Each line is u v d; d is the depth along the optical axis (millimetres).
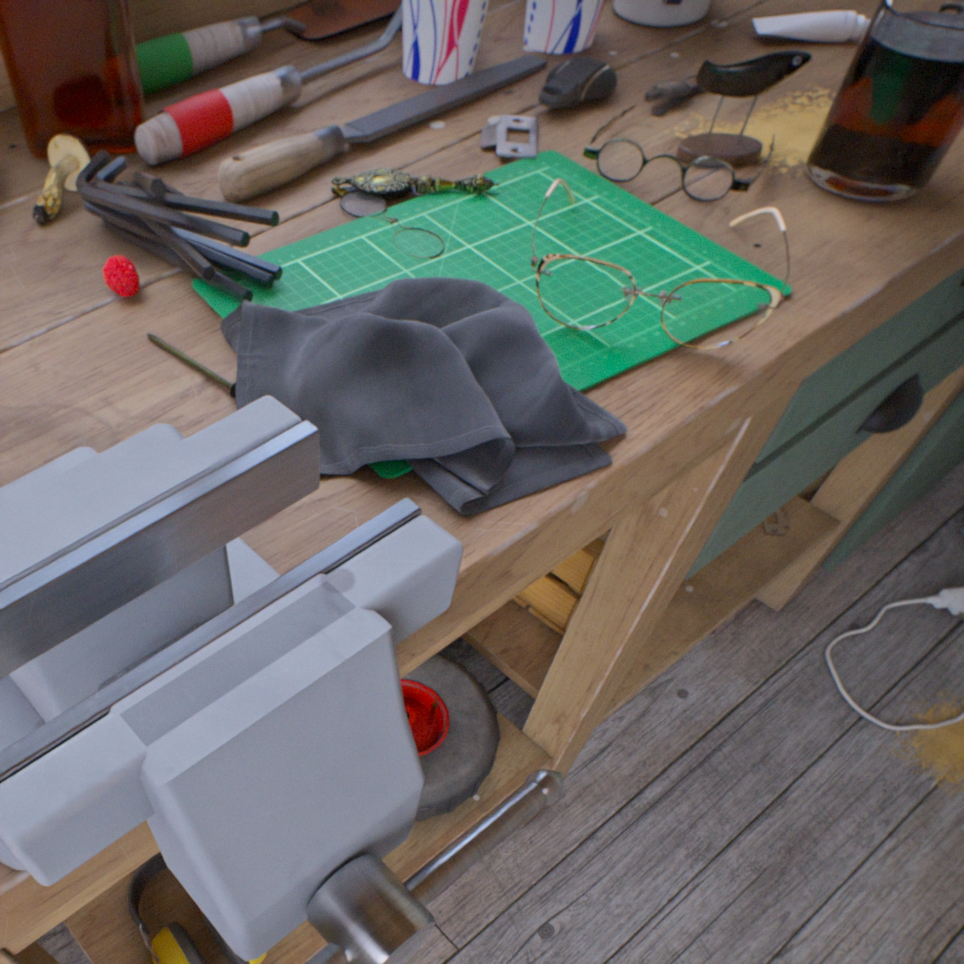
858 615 1437
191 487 230
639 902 1180
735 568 1217
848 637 1413
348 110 624
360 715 211
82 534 222
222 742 185
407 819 255
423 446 395
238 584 356
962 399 1088
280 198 558
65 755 185
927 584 1468
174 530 230
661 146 576
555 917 1174
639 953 1141
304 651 198
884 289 482
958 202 522
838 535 1281
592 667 892
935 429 1134
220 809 196
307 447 243
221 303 489
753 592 1192
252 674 195
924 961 1121
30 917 330
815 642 1411
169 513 225
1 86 634
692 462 580
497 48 673
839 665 1383
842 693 1348
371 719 215
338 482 408
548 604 1140
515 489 398
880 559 1502
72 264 524
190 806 189
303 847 220
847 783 1266
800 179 544
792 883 1186
